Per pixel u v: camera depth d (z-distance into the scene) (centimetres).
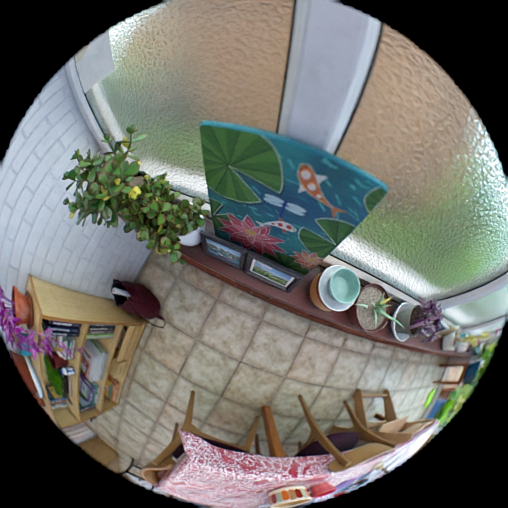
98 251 68.1
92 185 22.4
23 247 16.9
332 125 16.6
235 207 39.1
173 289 109.8
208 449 24.3
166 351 92.7
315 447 34.2
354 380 84.9
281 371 91.3
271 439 41.6
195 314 104.4
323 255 39.4
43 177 20.4
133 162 22.6
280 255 48.7
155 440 52.3
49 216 30.5
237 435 67.2
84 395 35.1
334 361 92.8
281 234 40.2
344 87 10.6
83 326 42.5
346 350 95.6
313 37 5.4
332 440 35.3
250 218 40.3
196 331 100.1
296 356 95.4
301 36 5.8
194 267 116.5
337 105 13.5
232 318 104.6
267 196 31.9
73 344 36.5
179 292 109.3
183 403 77.1
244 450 37.5
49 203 28.5
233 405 79.8
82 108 19.3
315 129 18.4
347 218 27.0
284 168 24.9
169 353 92.4
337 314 49.8
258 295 94.5
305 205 29.5
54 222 34.3
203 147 27.1
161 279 112.0
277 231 39.9
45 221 28.7
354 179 20.4
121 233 82.6
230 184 33.2
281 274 46.5
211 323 102.7
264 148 23.1
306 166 22.8
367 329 41.5
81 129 27.7
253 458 23.6
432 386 56.6
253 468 17.4
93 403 36.7
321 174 22.7
